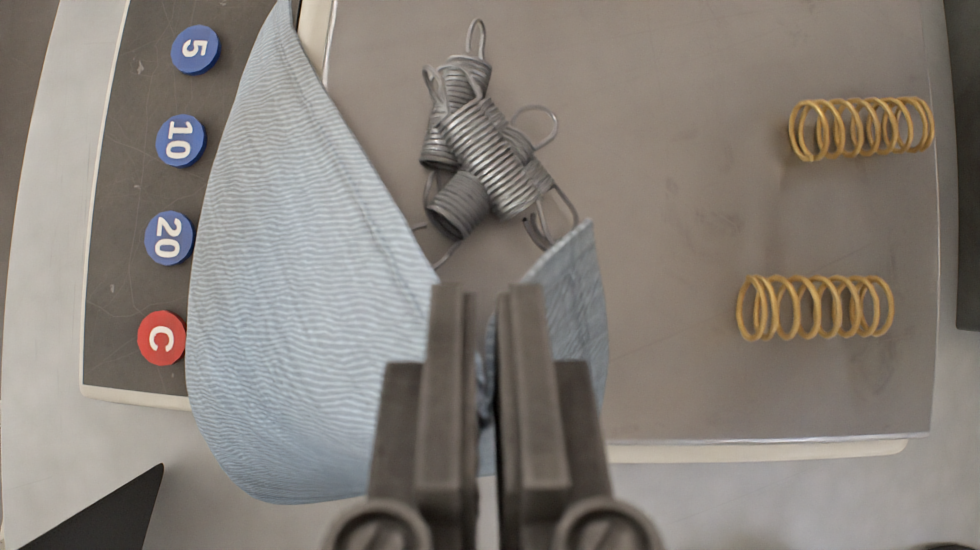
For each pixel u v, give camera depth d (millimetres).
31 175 272
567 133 181
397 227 137
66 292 272
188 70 228
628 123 182
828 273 186
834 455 202
